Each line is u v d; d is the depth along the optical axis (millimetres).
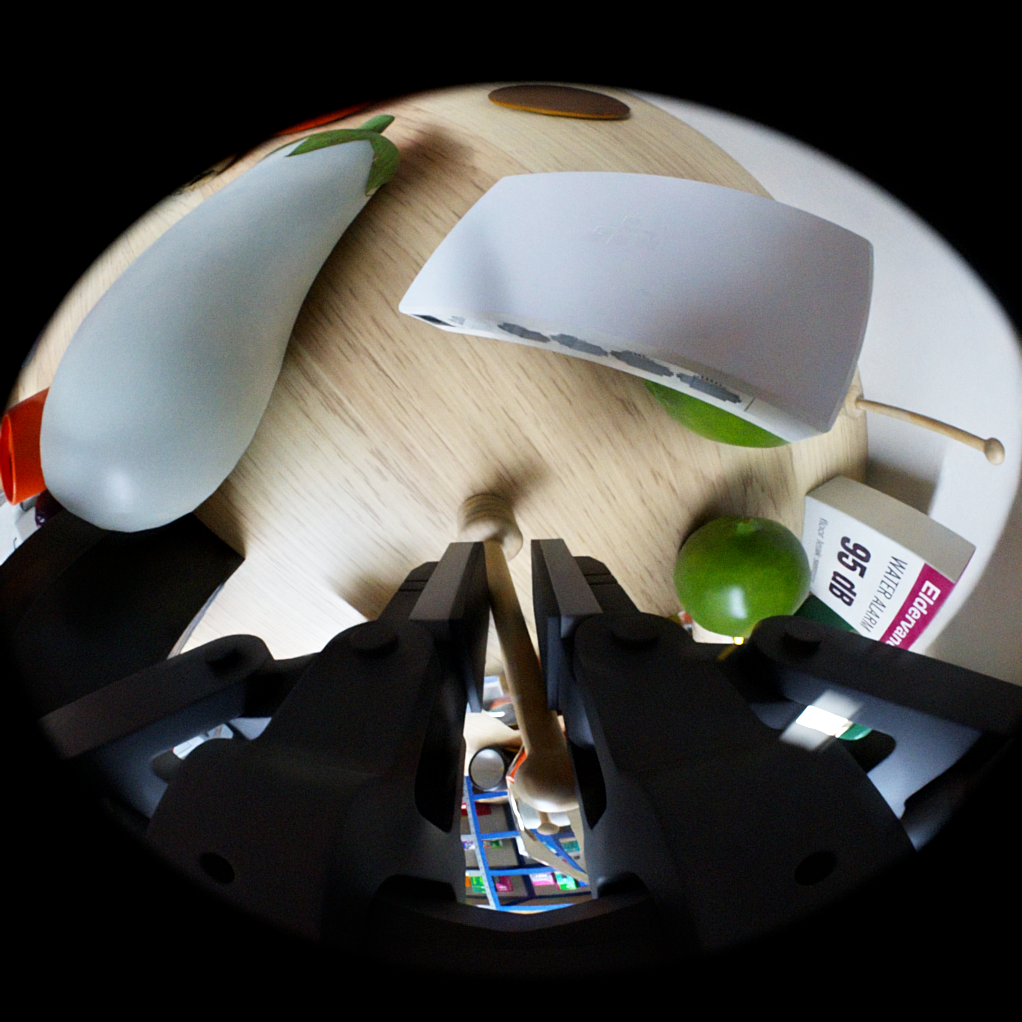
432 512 121
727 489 140
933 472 97
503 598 74
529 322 55
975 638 70
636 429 117
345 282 68
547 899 903
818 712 209
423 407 99
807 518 159
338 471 105
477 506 110
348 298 72
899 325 60
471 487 118
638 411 113
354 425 98
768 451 132
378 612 142
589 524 136
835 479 149
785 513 157
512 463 116
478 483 118
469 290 57
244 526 106
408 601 50
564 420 111
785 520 160
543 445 115
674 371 52
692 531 149
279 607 131
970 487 68
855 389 92
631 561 152
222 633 133
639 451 122
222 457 54
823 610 199
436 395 98
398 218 56
